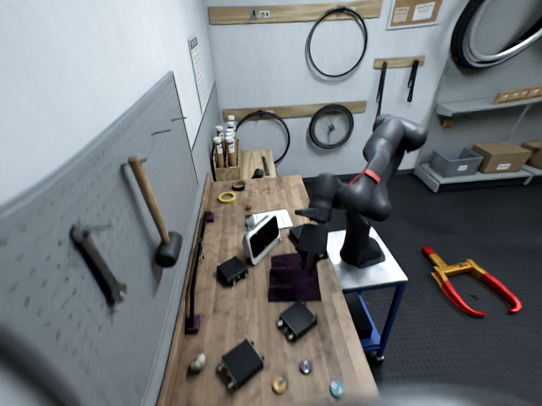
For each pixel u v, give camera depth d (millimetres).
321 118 3090
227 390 851
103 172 592
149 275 741
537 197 3160
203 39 2229
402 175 3624
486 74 3017
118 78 702
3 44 435
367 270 1351
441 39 2801
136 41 846
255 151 2518
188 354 940
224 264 1204
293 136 3167
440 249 2536
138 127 753
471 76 3004
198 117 1711
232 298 1112
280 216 1526
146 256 771
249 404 822
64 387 451
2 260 362
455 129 3365
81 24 597
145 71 889
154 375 773
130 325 622
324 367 895
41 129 448
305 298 1100
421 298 2126
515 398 1688
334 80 2884
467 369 1752
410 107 3143
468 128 3339
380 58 2808
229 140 1922
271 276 1188
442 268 2262
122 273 603
